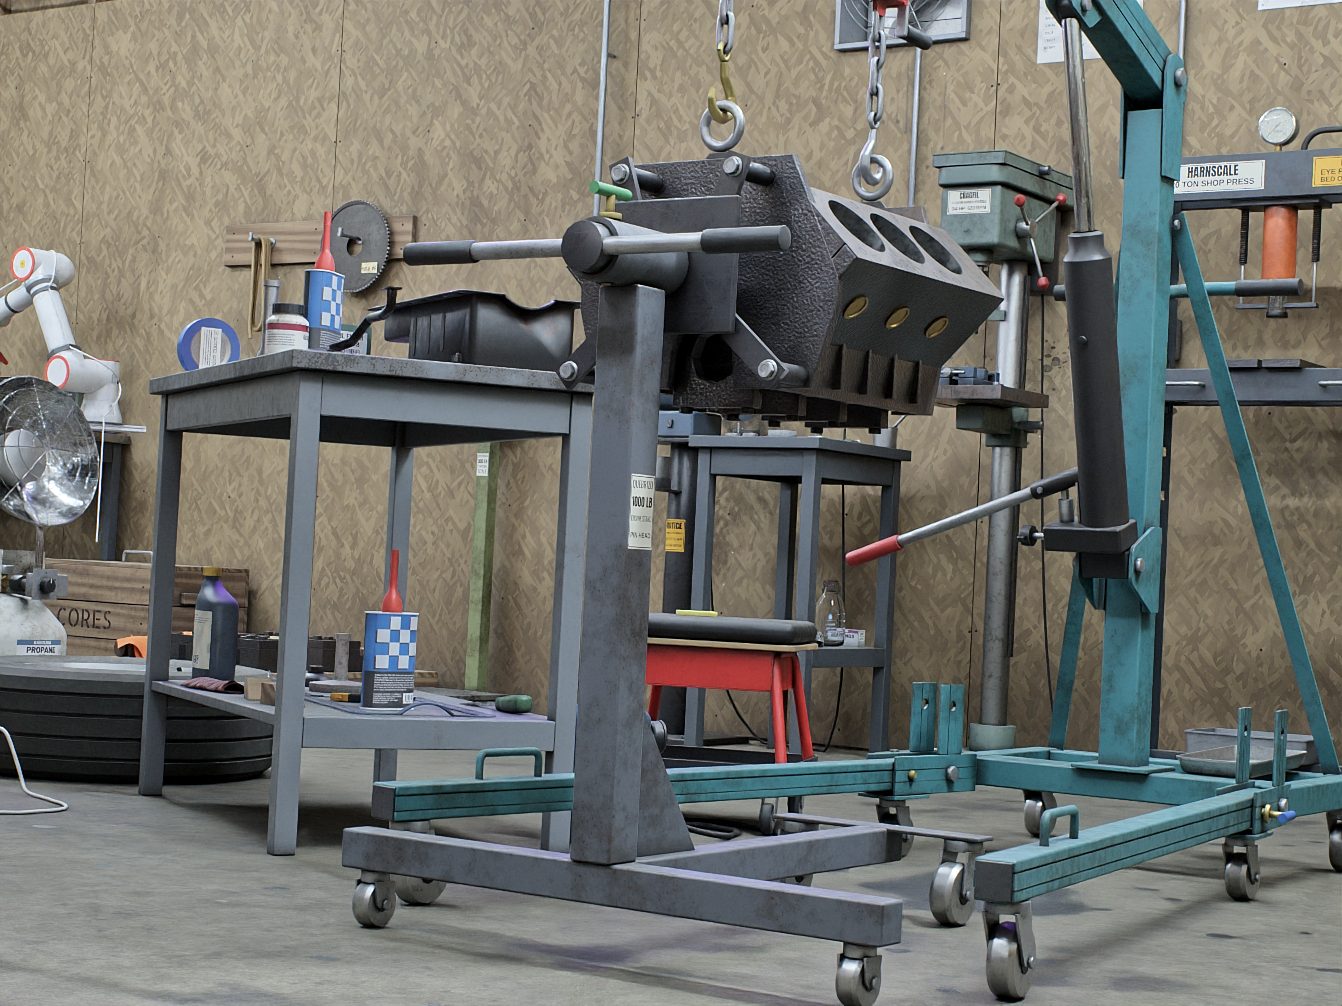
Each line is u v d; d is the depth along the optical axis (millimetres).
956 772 4174
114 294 8412
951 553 6476
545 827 3918
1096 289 3941
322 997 2542
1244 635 5994
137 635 7558
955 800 5242
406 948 2887
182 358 4473
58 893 3190
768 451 6091
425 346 4054
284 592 3724
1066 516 4085
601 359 2851
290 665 3710
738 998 2663
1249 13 6081
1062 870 2836
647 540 2853
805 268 2915
